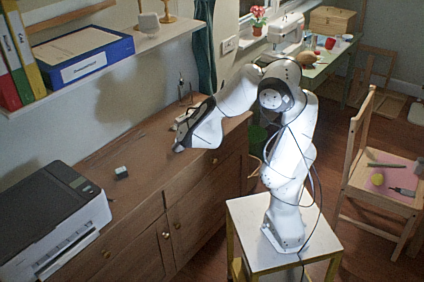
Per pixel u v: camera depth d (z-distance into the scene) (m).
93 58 1.221
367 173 2.007
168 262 1.790
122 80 1.702
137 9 1.622
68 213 1.175
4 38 0.962
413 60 3.377
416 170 1.968
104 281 1.438
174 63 1.955
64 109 1.501
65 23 1.366
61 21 1.327
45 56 1.202
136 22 1.644
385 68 3.589
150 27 1.441
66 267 1.205
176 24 1.616
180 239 1.805
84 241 1.232
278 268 1.341
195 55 2.006
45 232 1.114
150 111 1.938
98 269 1.372
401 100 3.441
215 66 2.160
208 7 1.895
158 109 1.984
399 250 1.978
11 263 1.045
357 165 2.064
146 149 1.697
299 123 1.103
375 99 3.494
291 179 1.241
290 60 1.115
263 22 2.447
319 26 2.932
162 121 1.884
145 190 1.477
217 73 2.320
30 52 1.036
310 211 1.536
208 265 2.087
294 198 1.333
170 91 2.012
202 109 1.229
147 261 1.645
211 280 2.008
